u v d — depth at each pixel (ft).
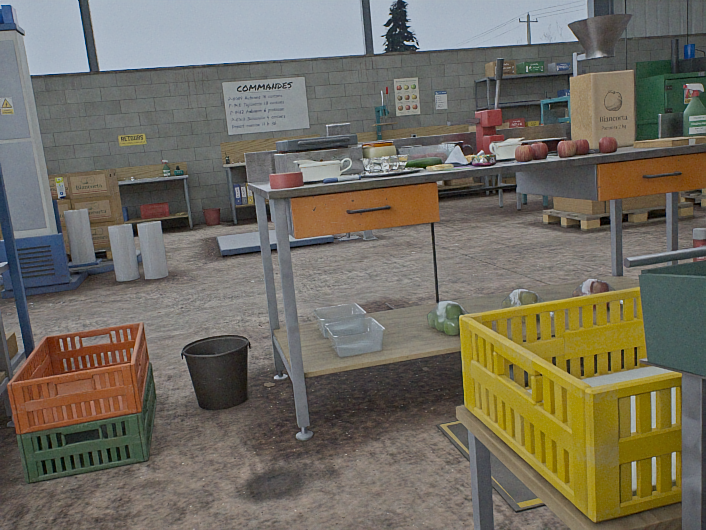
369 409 8.308
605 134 9.365
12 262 10.154
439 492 6.219
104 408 7.235
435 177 7.421
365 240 22.762
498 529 5.556
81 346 8.903
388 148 8.423
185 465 7.255
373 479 6.573
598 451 2.609
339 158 8.182
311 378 9.623
